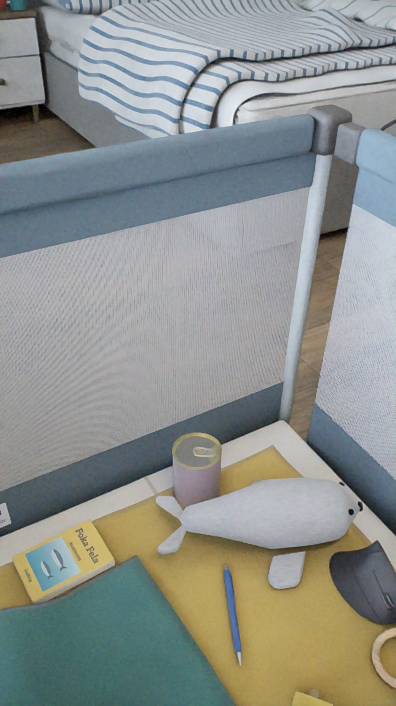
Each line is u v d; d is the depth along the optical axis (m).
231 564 0.842
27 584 0.793
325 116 0.747
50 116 3.169
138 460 0.965
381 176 0.711
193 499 0.901
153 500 0.927
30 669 0.678
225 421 1.026
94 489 0.950
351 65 1.982
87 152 0.632
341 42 2.051
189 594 0.805
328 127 0.750
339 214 2.020
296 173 0.797
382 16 2.423
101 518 0.898
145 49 2.011
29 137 2.903
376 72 1.993
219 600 0.799
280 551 0.860
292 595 0.806
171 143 0.668
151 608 0.776
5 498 0.860
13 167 0.598
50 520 0.894
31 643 0.710
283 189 0.801
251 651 0.746
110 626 0.757
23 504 0.886
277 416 1.100
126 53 2.092
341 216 2.031
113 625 0.758
